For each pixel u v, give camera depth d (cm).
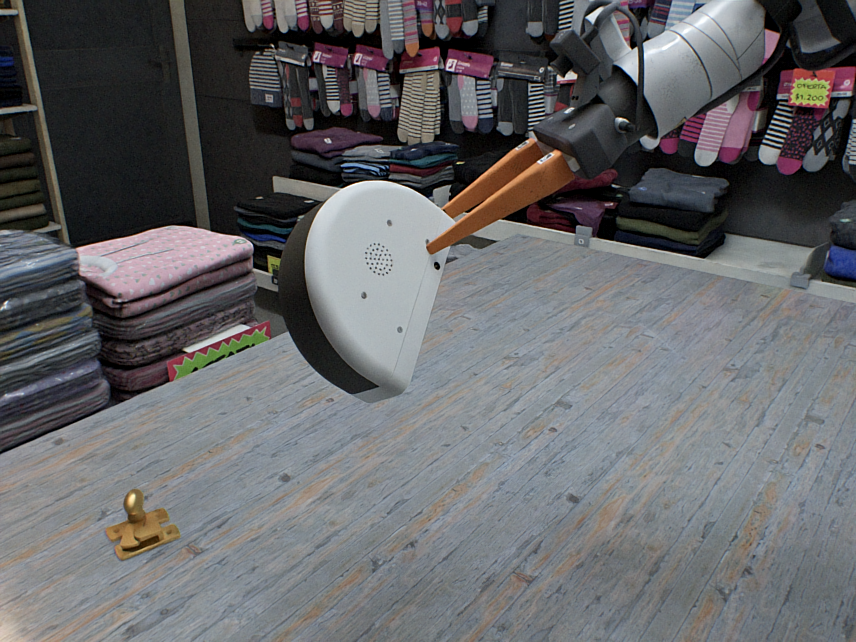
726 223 248.3
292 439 94.0
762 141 228.3
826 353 117.7
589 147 57.6
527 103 258.6
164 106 397.4
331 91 314.7
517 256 162.4
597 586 70.4
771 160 219.4
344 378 57.5
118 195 389.2
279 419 98.5
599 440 94.0
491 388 106.6
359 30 292.9
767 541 76.4
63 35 347.4
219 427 96.6
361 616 66.9
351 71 315.8
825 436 95.0
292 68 324.5
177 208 419.4
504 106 264.7
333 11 301.6
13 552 74.5
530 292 142.2
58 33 345.4
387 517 79.8
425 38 297.3
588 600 68.7
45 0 337.4
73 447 92.1
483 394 105.0
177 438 94.1
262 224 281.3
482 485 85.1
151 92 389.9
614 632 65.2
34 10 334.7
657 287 144.9
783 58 222.7
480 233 249.9
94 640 64.2
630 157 261.2
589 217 228.8
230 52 369.1
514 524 78.7
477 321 129.1
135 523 76.9
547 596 69.2
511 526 78.4
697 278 149.7
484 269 154.4
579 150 57.5
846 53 58.5
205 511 80.6
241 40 356.9
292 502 82.1
